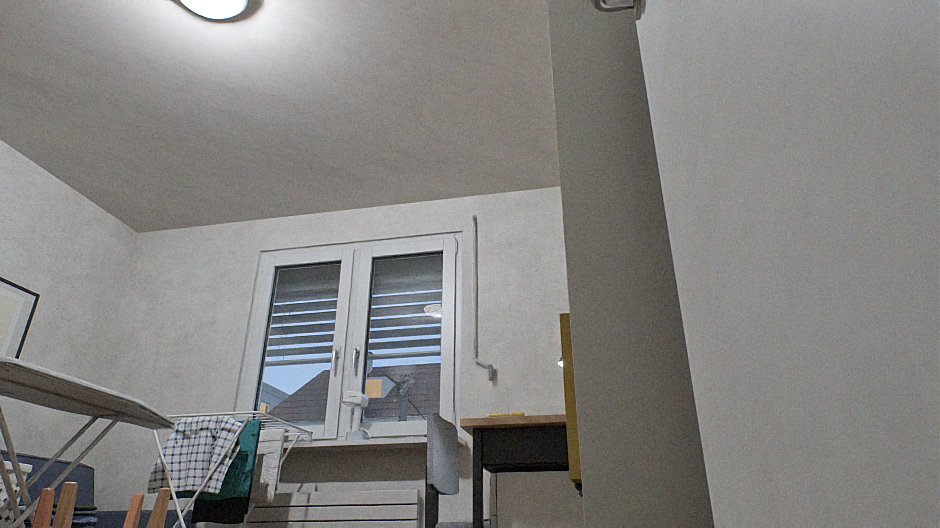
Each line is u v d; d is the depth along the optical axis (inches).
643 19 32.79
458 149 138.70
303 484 133.82
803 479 12.85
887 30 7.83
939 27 6.73
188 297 161.04
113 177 148.48
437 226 154.94
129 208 161.70
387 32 107.66
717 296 19.98
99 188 152.89
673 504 30.84
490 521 78.50
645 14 31.77
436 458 105.73
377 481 130.89
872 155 8.53
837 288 10.17
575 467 43.96
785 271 12.79
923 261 7.48
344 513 126.52
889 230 8.25
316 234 161.38
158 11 103.36
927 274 7.41
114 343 159.56
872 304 8.95
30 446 135.48
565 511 73.10
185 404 147.89
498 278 145.40
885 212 8.31
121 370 155.62
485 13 103.96
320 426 138.71
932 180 7.13
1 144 135.10
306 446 129.93
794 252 12.13
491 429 77.85
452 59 113.56
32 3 101.79
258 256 162.12
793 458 13.41
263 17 104.58
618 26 44.73
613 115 41.51
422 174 147.74
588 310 36.04
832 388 10.78
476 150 139.07
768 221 13.66
